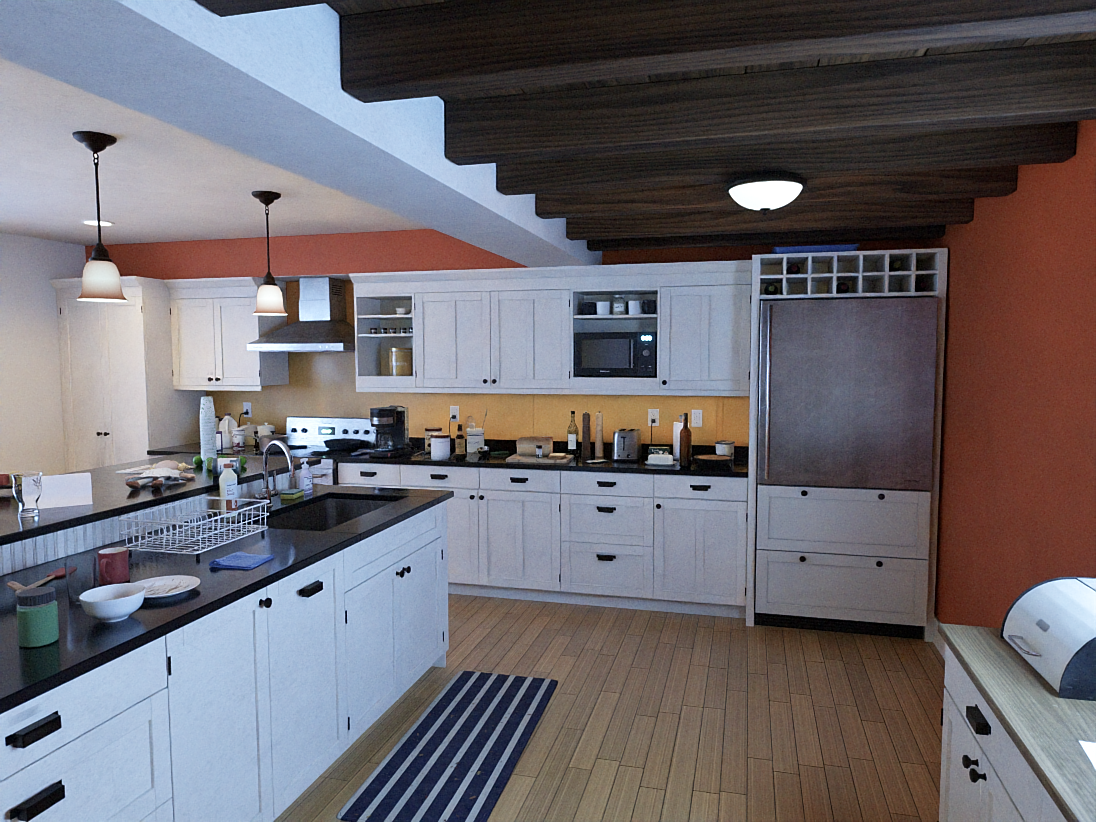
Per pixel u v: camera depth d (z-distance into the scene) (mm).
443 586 3723
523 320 4925
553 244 3851
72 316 5533
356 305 5217
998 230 3218
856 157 2625
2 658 1691
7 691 1524
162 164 3330
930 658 3922
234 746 2229
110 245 5716
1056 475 2570
